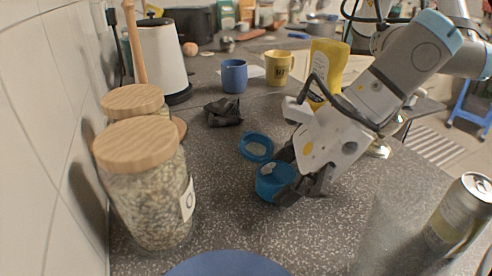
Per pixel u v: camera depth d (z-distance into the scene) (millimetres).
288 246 326
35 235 161
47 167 210
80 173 300
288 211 376
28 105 196
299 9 1855
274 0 1771
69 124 299
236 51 1179
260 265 288
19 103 181
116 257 311
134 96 350
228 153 500
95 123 445
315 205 385
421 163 464
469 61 293
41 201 184
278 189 372
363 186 417
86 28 530
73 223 237
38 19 245
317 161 310
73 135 306
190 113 649
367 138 289
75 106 341
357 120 281
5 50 166
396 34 275
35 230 163
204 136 555
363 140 290
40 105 222
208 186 422
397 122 430
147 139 256
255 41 1360
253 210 378
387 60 266
